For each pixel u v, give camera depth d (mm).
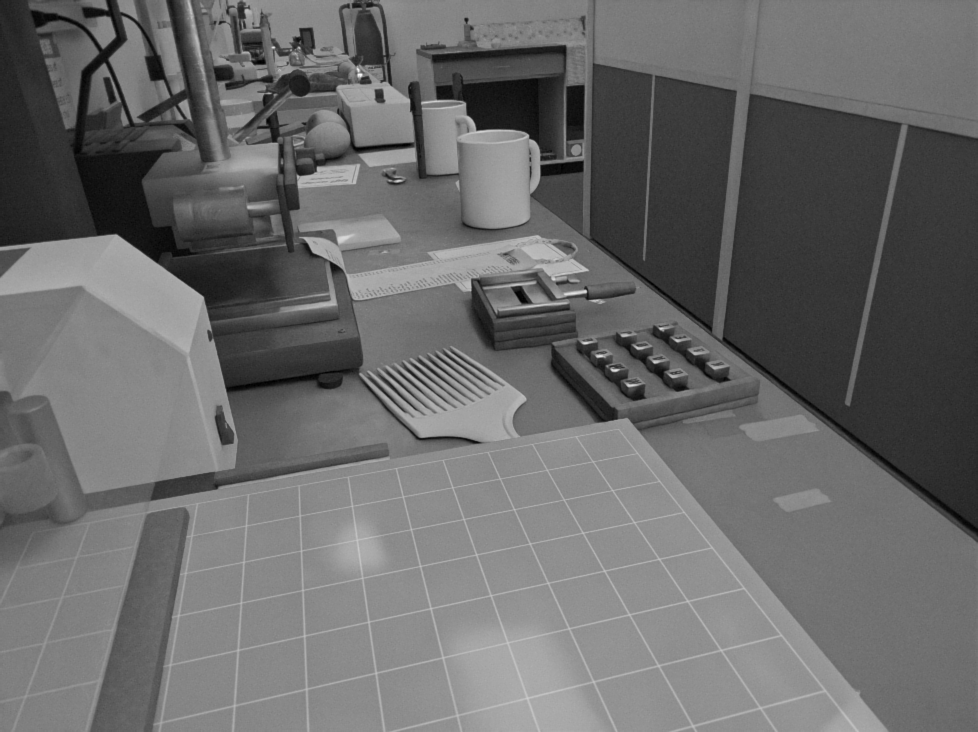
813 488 389
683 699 237
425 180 1075
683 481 400
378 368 530
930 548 344
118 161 632
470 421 456
